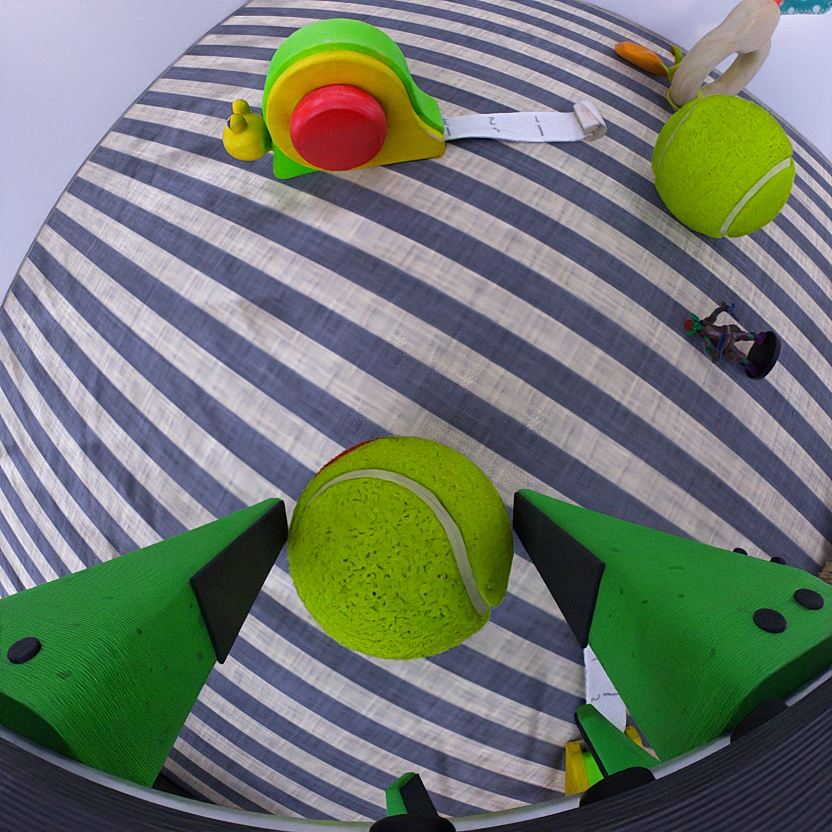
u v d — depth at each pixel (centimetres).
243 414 14.0
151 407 14.2
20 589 14.0
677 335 13.5
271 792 12.7
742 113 7.4
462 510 7.7
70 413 14.5
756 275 13.5
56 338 14.9
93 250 15.1
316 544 7.4
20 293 15.4
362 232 14.3
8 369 15.0
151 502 13.9
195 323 14.4
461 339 13.8
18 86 8.3
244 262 14.5
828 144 12.8
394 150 13.5
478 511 8.0
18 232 14.2
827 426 12.8
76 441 14.3
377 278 14.1
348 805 12.5
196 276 14.5
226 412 14.0
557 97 14.5
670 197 11.7
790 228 13.6
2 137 9.4
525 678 12.8
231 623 5.5
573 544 6.1
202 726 13.1
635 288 13.7
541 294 13.8
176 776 12.9
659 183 11.9
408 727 12.8
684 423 13.3
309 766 12.8
